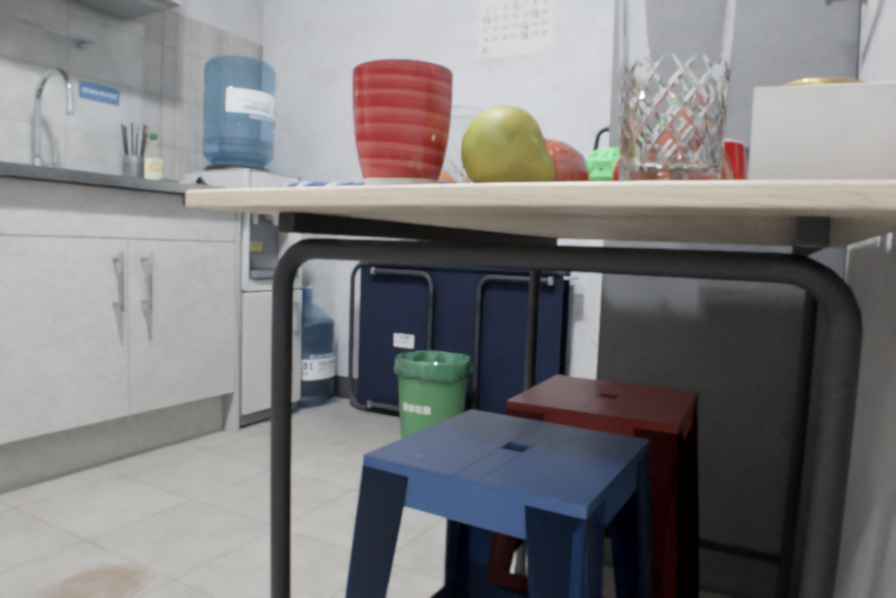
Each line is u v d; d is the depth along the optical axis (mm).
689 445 1093
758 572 1229
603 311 1350
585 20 2241
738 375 1230
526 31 2346
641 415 904
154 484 1738
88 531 1432
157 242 1914
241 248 2242
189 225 2013
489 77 2428
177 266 1985
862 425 736
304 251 616
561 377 1165
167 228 1942
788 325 1183
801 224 402
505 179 497
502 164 486
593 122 2250
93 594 1173
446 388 2107
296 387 2528
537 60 2334
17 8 1990
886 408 581
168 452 2010
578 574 570
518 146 483
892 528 494
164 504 1609
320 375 2649
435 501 647
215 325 2137
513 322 2304
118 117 2345
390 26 2624
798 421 1050
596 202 404
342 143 2772
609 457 710
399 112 498
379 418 2530
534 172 496
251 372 2307
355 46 2712
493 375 2354
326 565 1339
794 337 1179
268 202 535
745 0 1183
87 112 2237
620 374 1340
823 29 1125
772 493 1211
